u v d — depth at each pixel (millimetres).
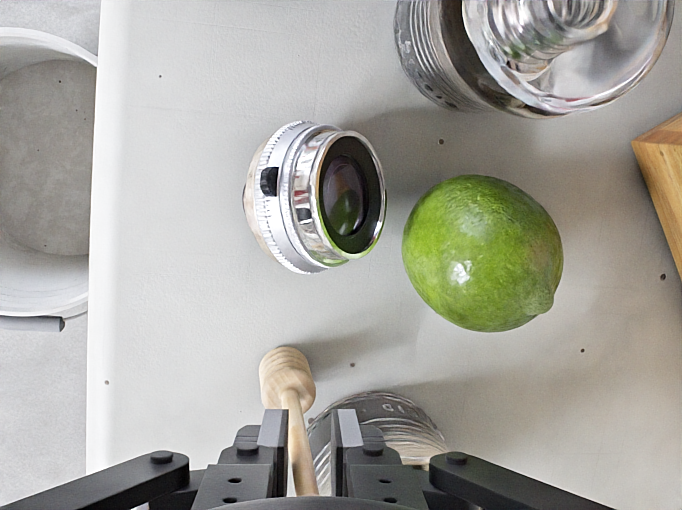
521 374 291
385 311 274
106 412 264
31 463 1021
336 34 247
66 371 999
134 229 250
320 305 269
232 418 273
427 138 261
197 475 148
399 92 256
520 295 218
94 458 270
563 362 293
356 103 254
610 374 299
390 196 264
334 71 250
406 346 279
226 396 270
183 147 246
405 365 281
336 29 246
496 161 268
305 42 246
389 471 126
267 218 215
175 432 270
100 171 246
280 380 245
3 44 694
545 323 288
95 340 260
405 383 282
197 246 255
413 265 236
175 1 235
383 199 242
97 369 261
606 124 273
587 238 282
